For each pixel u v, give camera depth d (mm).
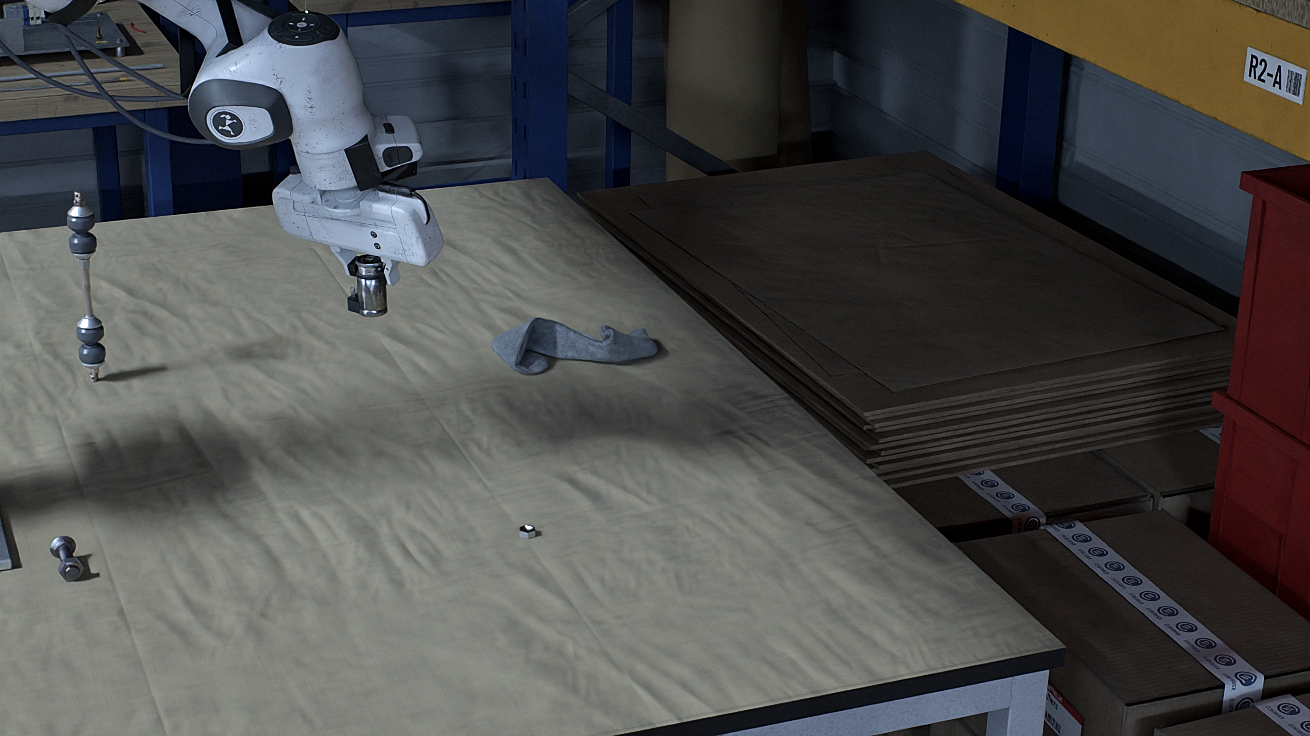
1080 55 2138
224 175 4366
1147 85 2041
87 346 2738
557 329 2859
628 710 2072
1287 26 1842
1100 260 3424
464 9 4081
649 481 2530
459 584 2293
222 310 2996
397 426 2656
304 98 2241
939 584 2314
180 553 2343
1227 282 3788
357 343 2897
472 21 4698
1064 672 2460
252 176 4637
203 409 2691
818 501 2490
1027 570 2621
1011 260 3393
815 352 3042
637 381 2798
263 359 2840
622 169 4323
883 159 3887
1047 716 2506
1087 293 3267
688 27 4179
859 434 2902
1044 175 4162
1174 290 3308
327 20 2245
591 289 3098
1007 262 3385
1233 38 1912
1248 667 2417
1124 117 4012
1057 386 2988
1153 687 2377
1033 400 2983
